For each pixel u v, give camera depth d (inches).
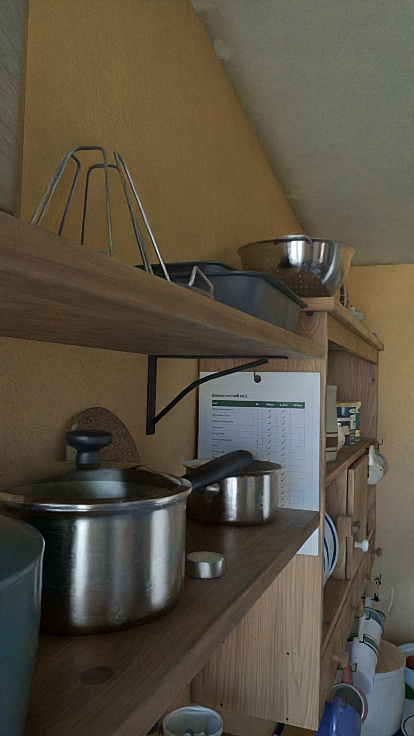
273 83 47.77
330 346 72.66
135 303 12.81
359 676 49.79
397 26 40.76
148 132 34.42
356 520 55.74
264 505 30.90
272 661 39.50
